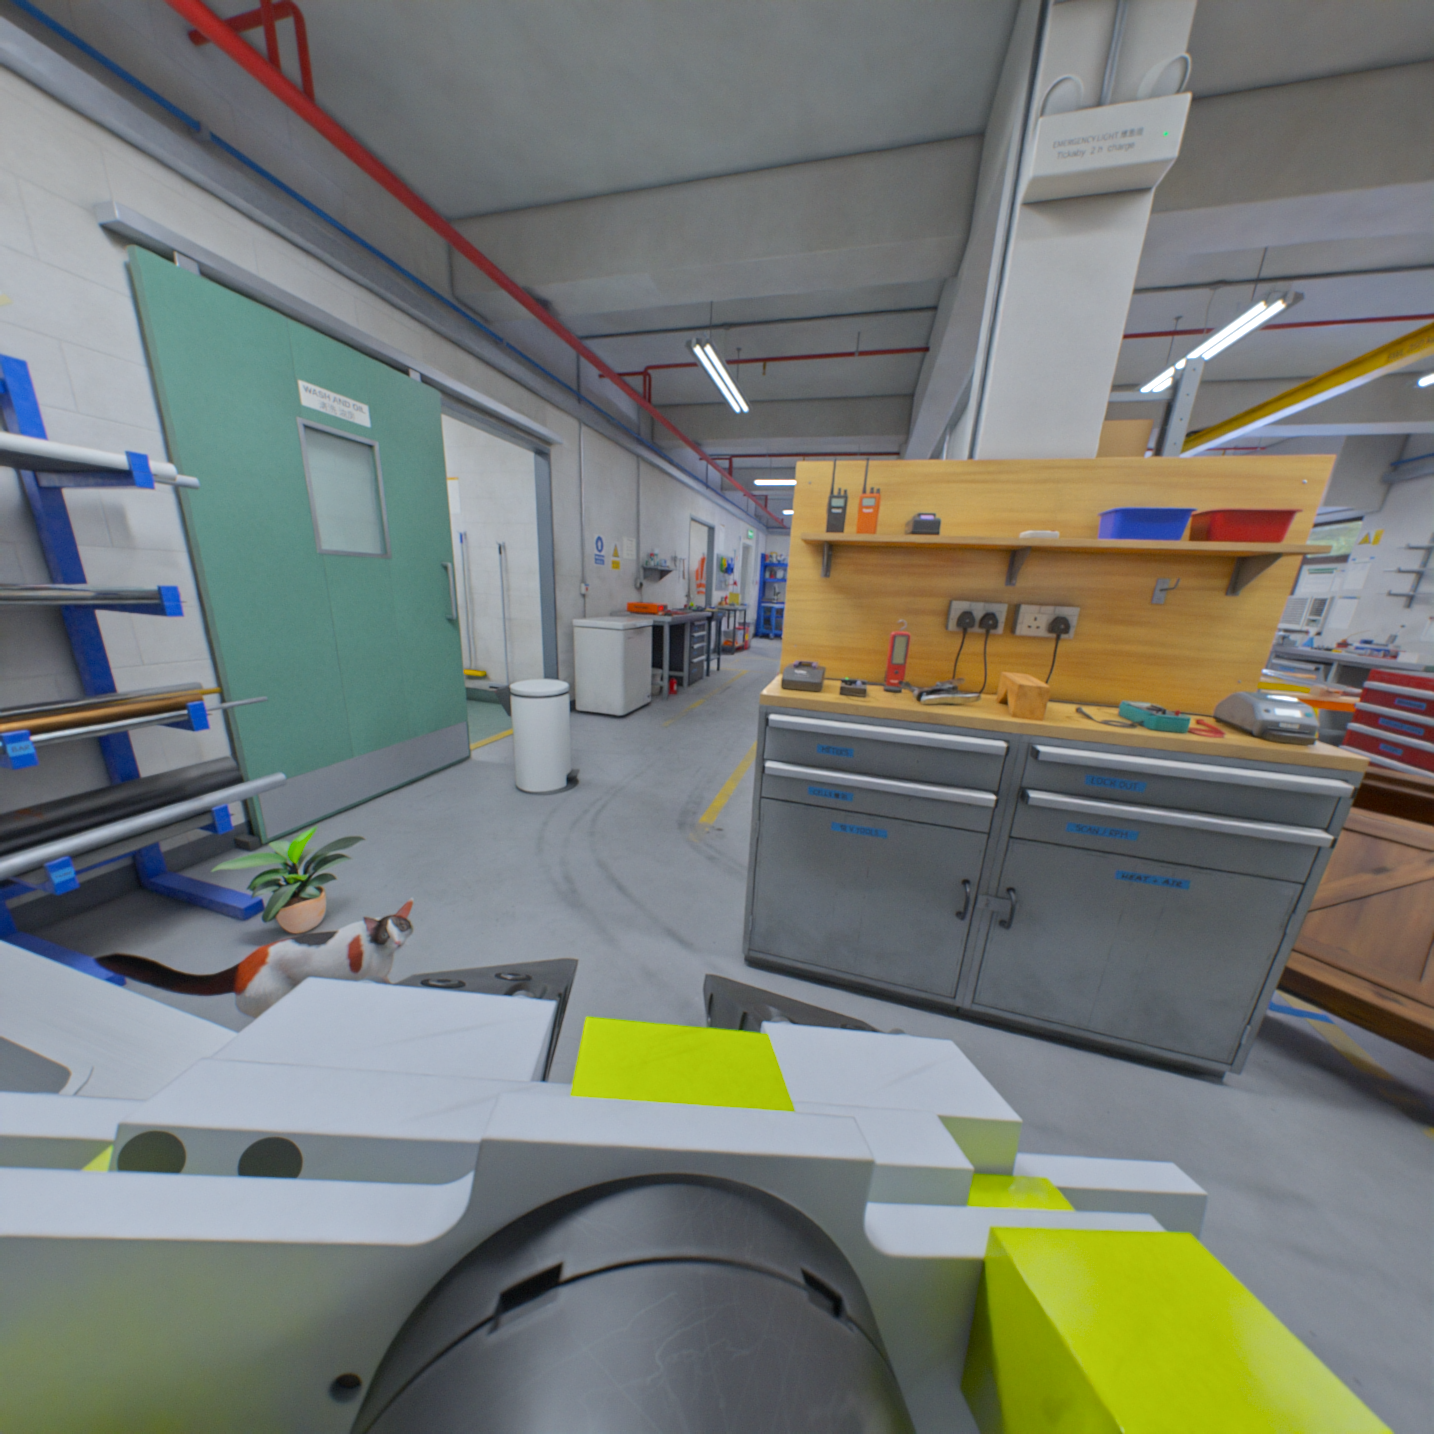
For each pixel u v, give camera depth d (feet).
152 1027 1.110
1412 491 14.478
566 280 8.400
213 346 5.676
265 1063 0.211
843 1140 0.190
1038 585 4.535
